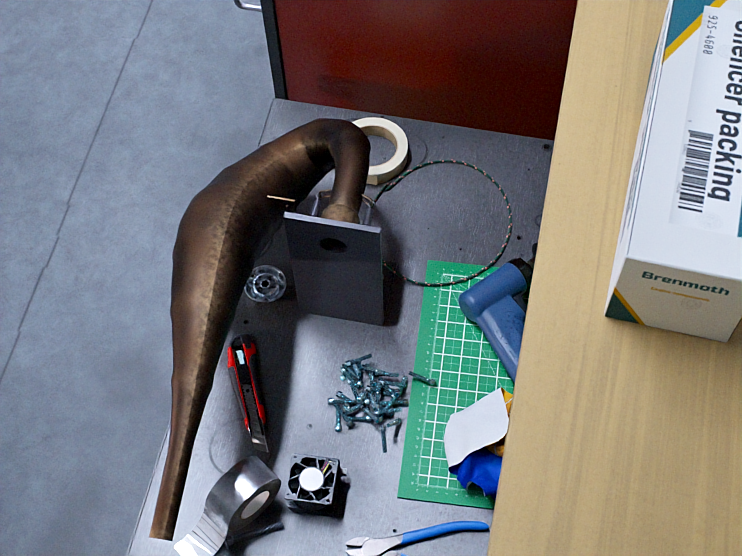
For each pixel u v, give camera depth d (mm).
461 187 1691
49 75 2946
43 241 2697
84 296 2620
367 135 1742
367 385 1527
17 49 2992
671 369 809
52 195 2761
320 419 1514
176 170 2788
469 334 1567
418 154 1722
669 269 753
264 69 2938
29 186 2776
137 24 3025
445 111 1842
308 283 1512
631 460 777
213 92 2905
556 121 1804
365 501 1457
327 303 1553
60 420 2470
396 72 1780
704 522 754
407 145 1700
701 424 788
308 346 1568
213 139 2832
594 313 833
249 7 1714
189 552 1424
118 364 2532
